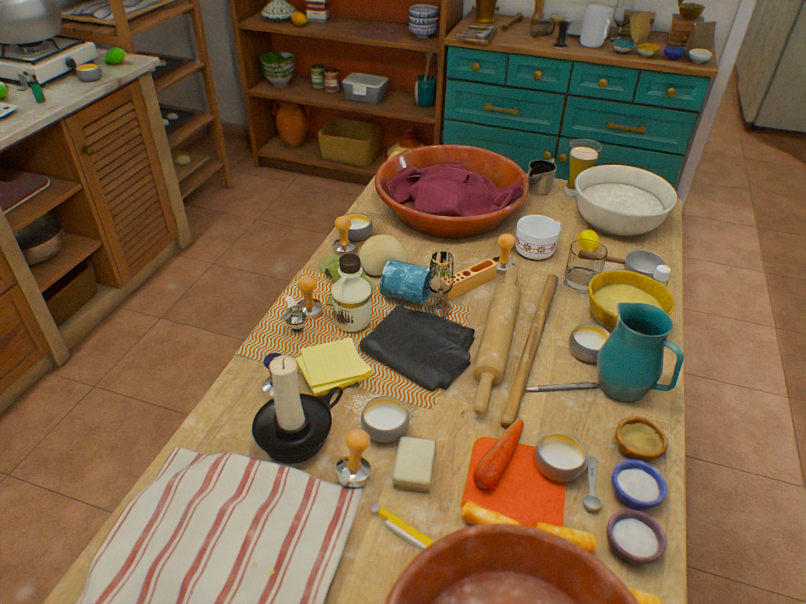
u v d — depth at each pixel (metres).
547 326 1.304
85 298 2.490
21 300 2.109
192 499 0.931
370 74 3.328
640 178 1.633
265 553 0.865
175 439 1.068
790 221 3.209
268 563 0.856
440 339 1.237
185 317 2.572
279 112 3.427
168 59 2.944
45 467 2.005
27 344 2.185
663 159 2.674
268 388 1.141
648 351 1.059
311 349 1.197
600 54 2.512
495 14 2.929
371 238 1.425
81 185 2.260
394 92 3.298
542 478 1.013
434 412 1.121
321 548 0.894
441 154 1.751
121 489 1.946
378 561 0.905
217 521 0.900
